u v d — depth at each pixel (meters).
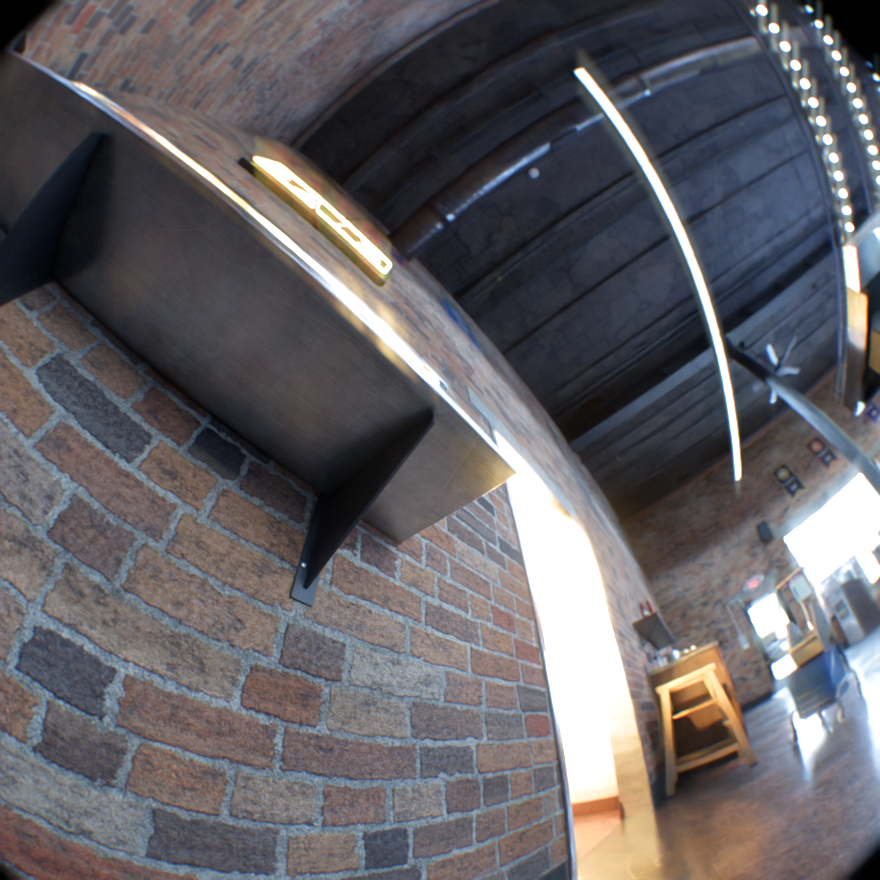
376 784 0.340
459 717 0.536
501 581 0.980
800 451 5.105
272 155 1.917
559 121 2.191
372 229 2.877
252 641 0.360
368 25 1.379
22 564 0.172
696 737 1.366
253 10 0.616
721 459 6.009
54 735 0.112
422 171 3.377
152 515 0.339
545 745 0.659
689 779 1.117
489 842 0.363
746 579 4.999
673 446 6.440
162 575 0.314
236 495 0.464
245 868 0.150
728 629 4.748
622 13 1.296
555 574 2.511
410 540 0.750
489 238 4.054
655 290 4.344
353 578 0.560
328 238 1.603
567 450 5.189
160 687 0.238
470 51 2.220
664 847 0.427
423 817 0.340
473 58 2.297
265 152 1.817
